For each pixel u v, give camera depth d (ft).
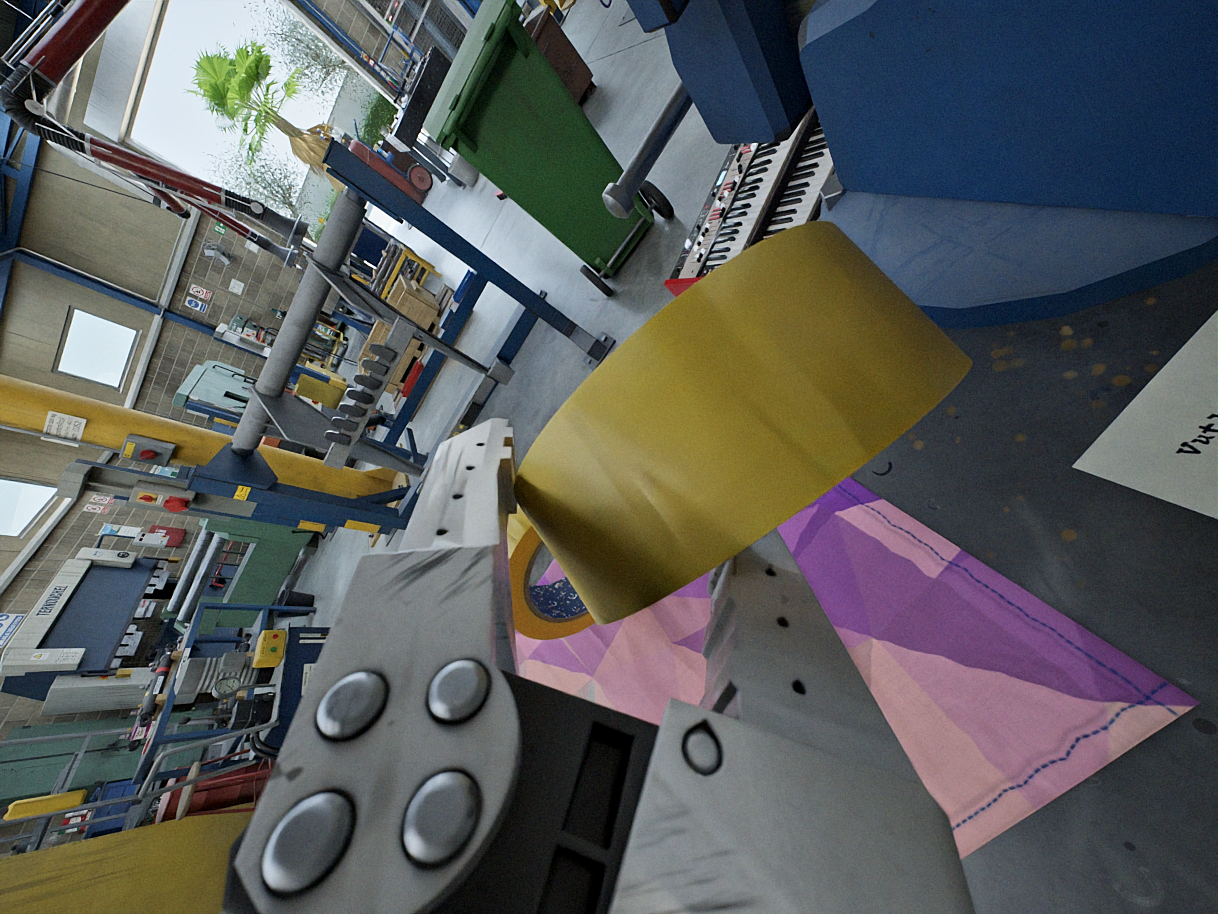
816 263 0.213
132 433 7.794
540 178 5.216
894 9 0.430
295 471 9.636
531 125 4.809
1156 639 0.430
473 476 0.268
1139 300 0.512
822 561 0.670
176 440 8.216
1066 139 0.429
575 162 5.253
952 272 0.589
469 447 0.299
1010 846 0.455
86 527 24.109
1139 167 0.409
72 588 18.400
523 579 0.714
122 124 21.212
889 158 0.591
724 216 4.576
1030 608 0.495
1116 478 0.479
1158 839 0.395
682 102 0.846
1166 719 0.409
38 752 15.507
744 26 0.596
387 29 23.023
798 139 4.255
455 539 0.218
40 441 26.564
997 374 0.588
